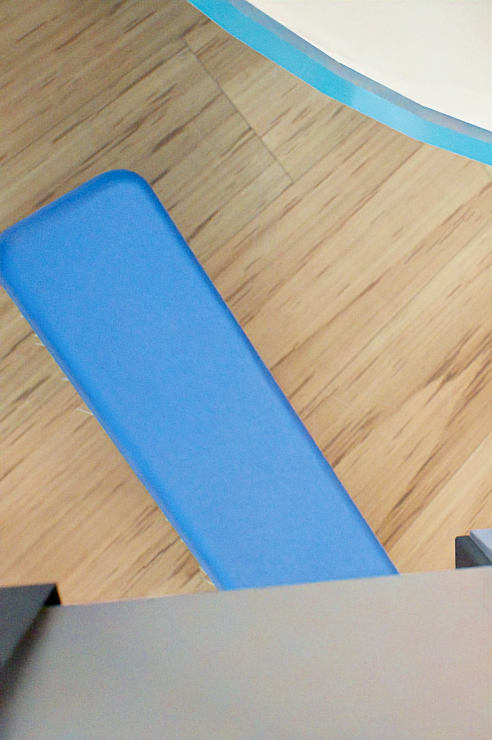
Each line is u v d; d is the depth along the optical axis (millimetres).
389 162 252
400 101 155
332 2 216
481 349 265
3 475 203
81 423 211
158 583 218
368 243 248
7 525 203
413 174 256
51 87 210
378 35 218
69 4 213
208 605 50
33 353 206
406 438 252
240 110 232
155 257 183
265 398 193
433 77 214
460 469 260
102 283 178
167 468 183
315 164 241
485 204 267
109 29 217
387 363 250
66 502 209
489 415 265
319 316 241
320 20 209
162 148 222
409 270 254
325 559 198
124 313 180
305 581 196
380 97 152
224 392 189
